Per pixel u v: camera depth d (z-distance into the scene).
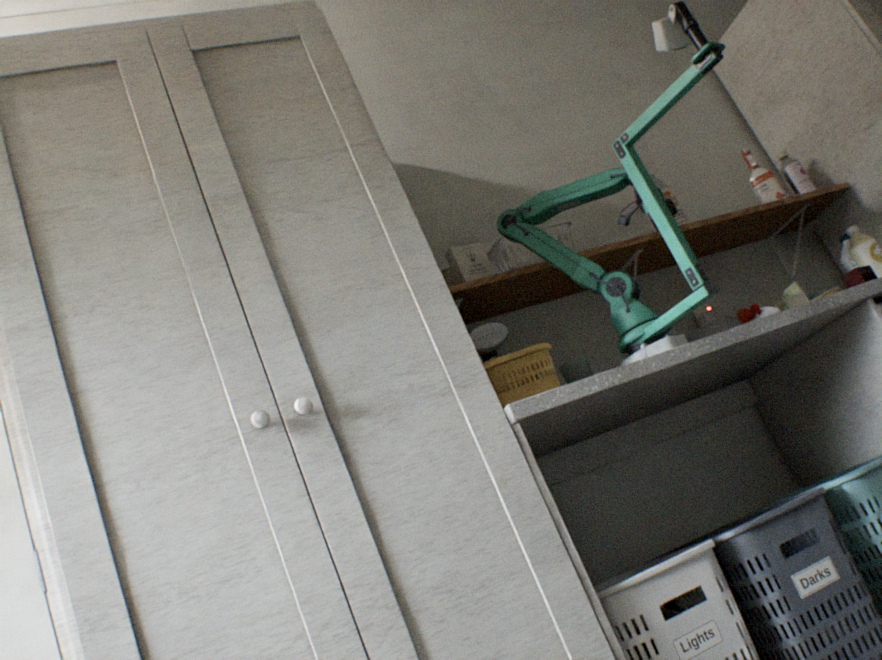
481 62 2.866
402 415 1.583
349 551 1.439
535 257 2.273
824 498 1.812
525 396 1.748
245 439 1.477
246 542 1.409
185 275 1.593
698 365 1.896
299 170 1.765
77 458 1.388
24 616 1.786
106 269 1.556
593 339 2.485
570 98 2.902
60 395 1.426
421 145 2.637
